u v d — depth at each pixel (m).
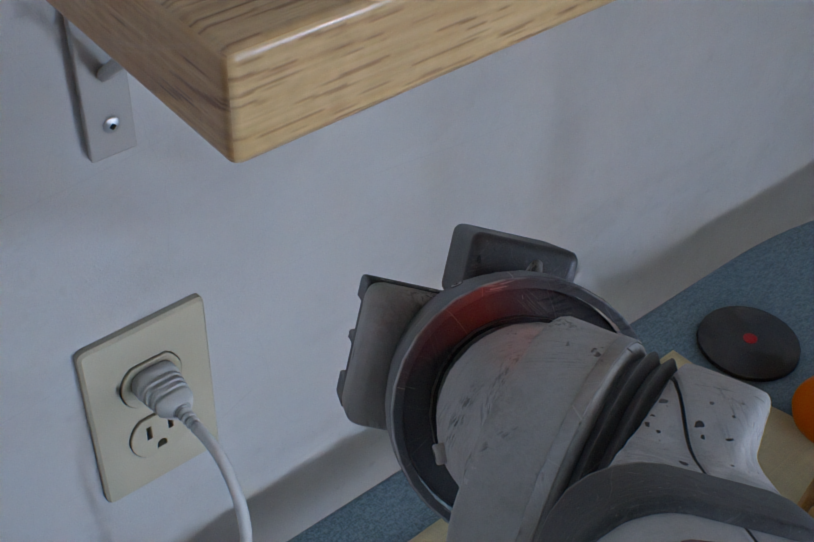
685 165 0.861
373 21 0.178
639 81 0.758
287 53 0.170
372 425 0.337
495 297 0.307
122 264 0.554
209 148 0.550
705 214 0.926
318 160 0.603
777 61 0.865
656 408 0.212
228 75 0.166
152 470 0.645
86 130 0.492
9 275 0.515
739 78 0.842
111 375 0.583
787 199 1.014
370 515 0.715
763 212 0.996
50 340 0.551
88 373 0.572
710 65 0.805
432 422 0.309
